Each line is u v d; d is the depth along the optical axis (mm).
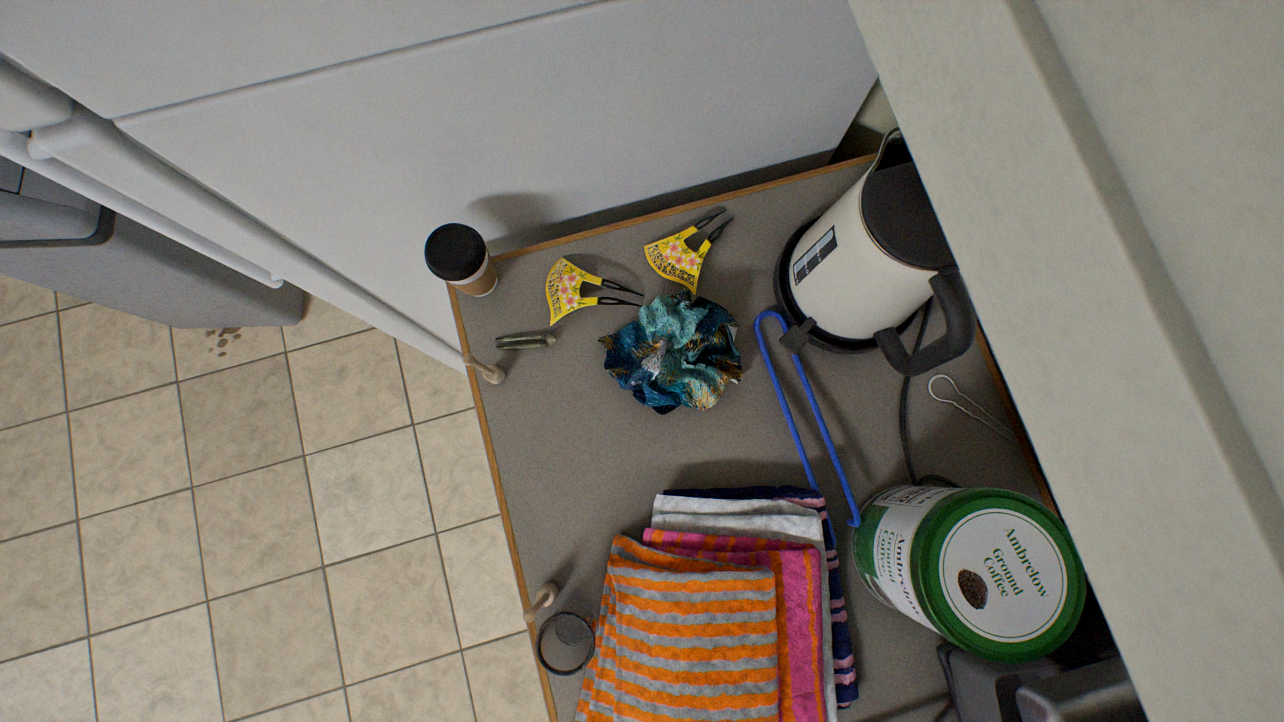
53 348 1610
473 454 1560
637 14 453
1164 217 126
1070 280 146
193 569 1498
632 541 618
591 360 681
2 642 1460
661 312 652
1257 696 128
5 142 444
